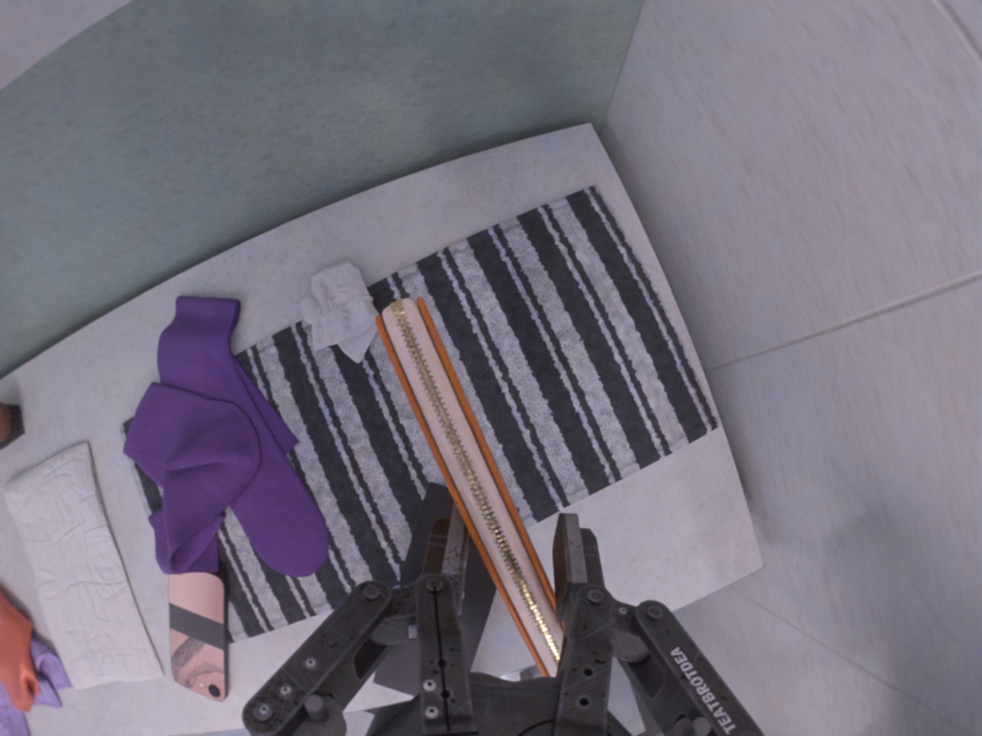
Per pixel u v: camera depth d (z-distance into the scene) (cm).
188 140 29.4
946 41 11.5
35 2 13.7
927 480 20.9
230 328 41.6
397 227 43.2
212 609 38.0
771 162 26.2
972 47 10.6
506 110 41.5
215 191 36.7
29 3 13.6
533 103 41.5
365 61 29.6
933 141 14.4
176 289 43.0
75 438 41.4
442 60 32.2
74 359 42.4
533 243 42.4
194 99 26.0
